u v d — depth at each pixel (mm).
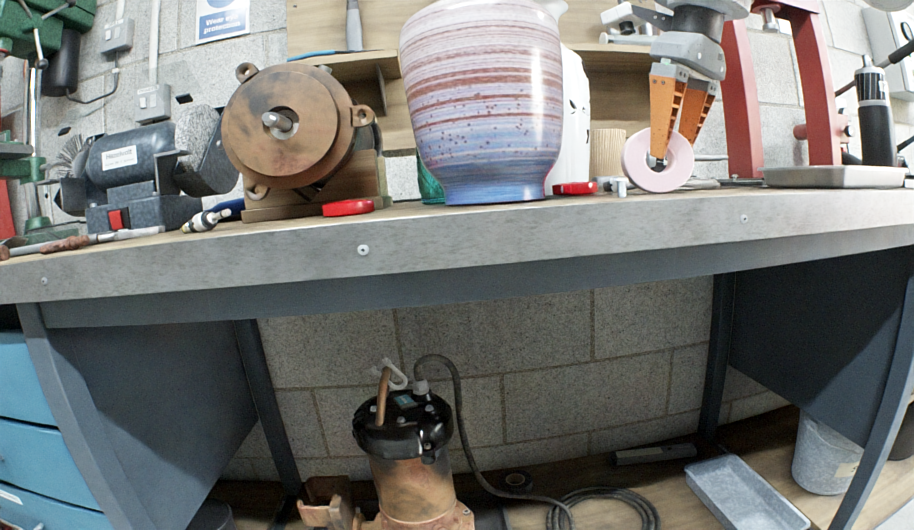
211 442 674
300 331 937
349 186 505
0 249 340
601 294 968
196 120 551
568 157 548
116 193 560
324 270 294
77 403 344
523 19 309
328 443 990
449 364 676
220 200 873
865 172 347
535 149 340
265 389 891
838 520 484
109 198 561
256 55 823
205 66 817
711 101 374
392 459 581
